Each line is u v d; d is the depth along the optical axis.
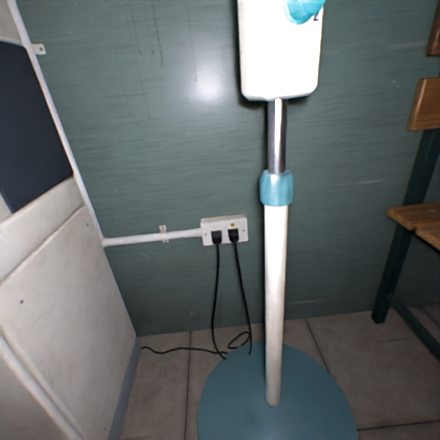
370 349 0.745
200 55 0.487
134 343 0.764
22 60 0.415
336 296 0.822
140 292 0.766
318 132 0.569
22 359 0.359
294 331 0.822
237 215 0.653
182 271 0.737
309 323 0.843
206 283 0.764
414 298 0.847
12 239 0.356
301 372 0.673
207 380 0.689
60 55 0.475
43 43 0.465
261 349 0.748
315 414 0.583
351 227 0.697
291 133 0.567
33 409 0.386
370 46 0.496
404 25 0.483
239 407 0.607
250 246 0.708
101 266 0.607
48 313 0.411
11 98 0.382
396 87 0.534
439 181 0.645
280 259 0.375
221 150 0.576
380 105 0.549
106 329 0.598
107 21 0.455
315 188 0.634
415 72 0.522
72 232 0.503
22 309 0.360
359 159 0.605
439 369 0.679
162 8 0.450
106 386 0.569
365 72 0.517
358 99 0.541
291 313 0.848
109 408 0.572
